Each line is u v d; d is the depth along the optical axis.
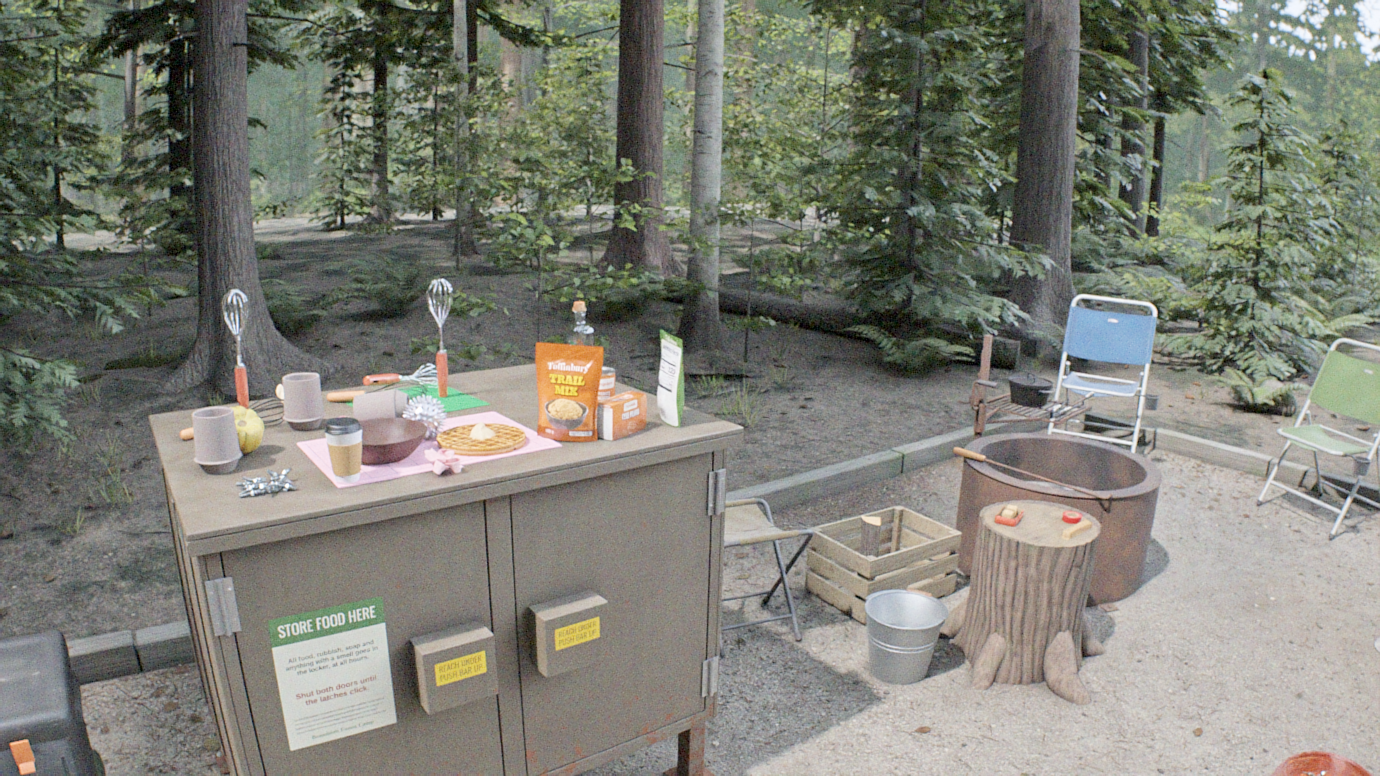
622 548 1.799
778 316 7.627
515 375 2.319
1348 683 2.352
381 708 1.525
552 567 1.702
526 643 1.698
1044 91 7.598
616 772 2.151
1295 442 3.763
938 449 4.668
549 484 1.618
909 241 7.016
